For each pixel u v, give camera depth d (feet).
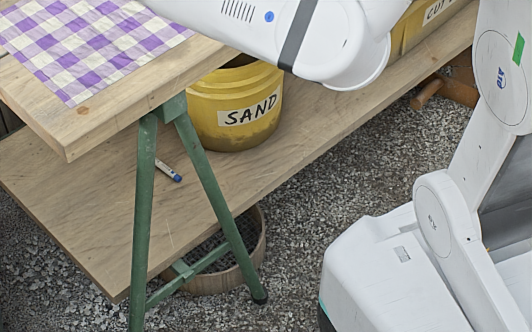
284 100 6.563
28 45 4.553
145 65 4.445
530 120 3.915
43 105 4.299
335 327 5.602
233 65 6.609
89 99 4.314
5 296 6.801
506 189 4.839
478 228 5.041
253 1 2.963
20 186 6.145
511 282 5.247
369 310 5.170
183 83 4.471
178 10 3.123
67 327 6.584
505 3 3.821
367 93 6.580
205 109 5.949
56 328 6.614
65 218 5.966
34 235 7.140
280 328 6.531
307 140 6.319
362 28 2.807
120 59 4.470
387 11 2.860
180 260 5.848
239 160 6.227
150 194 4.999
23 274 6.879
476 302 4.994
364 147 7.570
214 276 6.578
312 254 6.925
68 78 4.399
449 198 5.031
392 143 7.589
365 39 2.830
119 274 5.683
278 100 6.174
